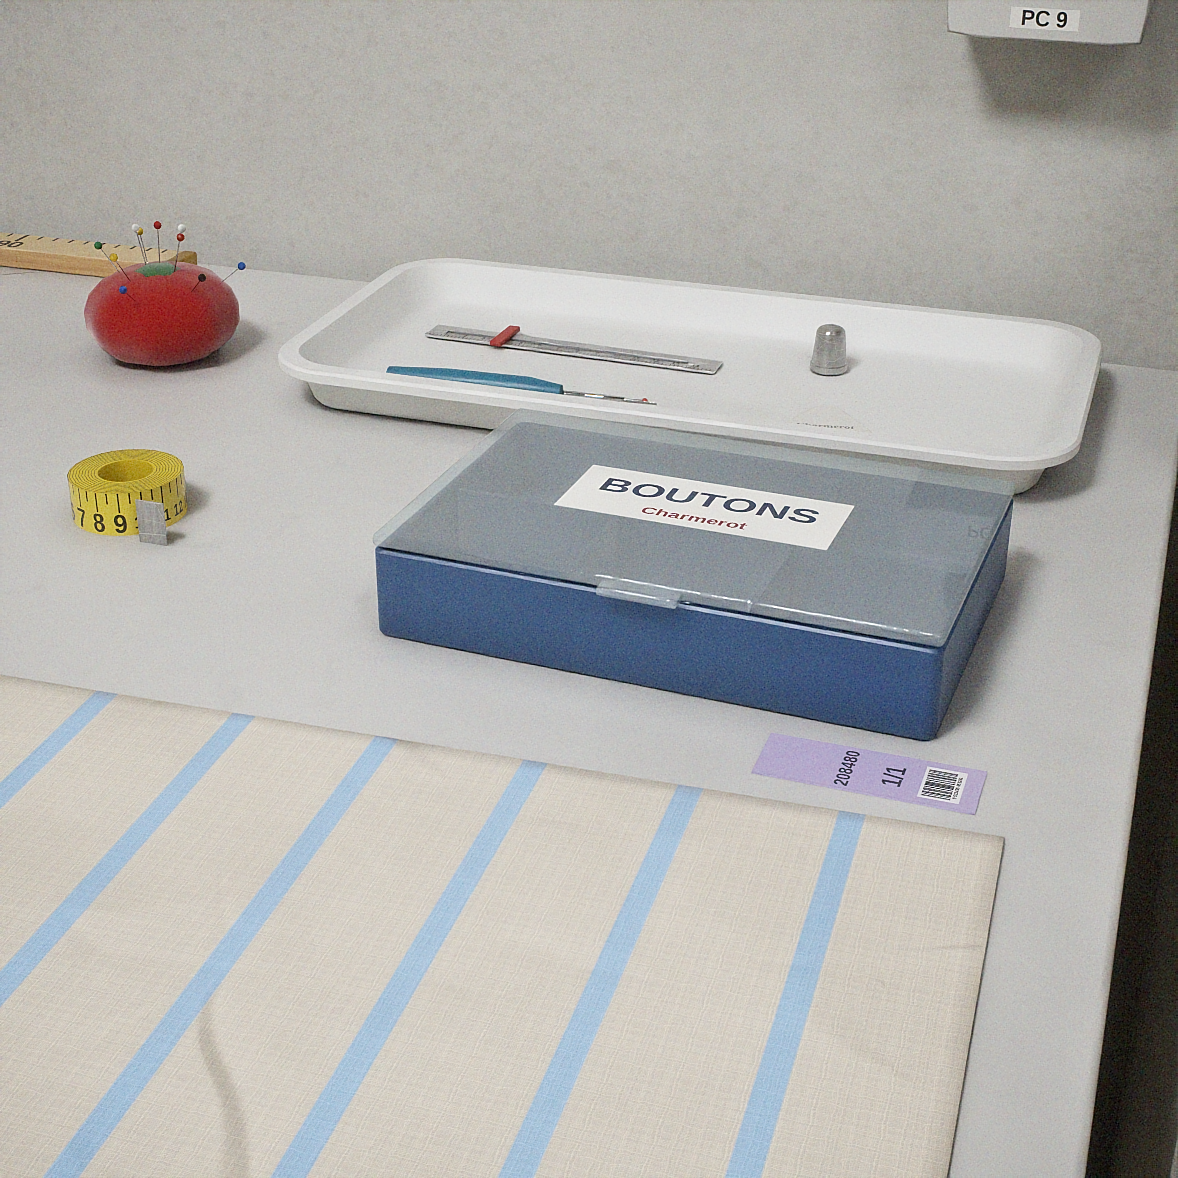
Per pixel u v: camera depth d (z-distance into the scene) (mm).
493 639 651
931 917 521
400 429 842
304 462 808
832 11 908
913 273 951
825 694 611
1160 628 992
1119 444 830
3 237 1065
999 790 582
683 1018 483
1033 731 613
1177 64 869
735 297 938
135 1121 448
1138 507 770
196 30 1019
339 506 768
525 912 522
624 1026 480
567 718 619
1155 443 831
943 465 773
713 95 944
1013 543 739
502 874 538
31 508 764
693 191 969
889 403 865
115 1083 460
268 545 735
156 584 704
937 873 540
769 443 793
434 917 520
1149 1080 768
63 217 1097
